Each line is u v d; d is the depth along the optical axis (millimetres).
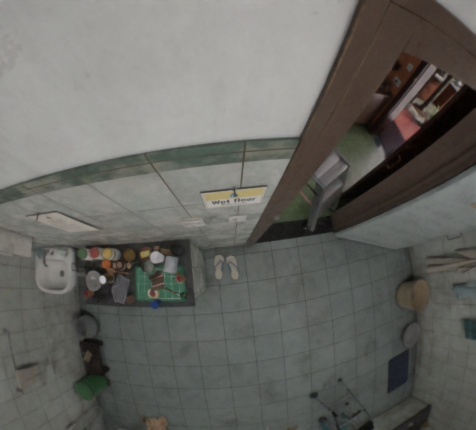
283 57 206
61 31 116
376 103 2107
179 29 160
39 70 145
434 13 85
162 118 292
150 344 1780
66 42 131
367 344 1704
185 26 158
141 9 128
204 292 1969
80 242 1169
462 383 637
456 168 620
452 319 1144
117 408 1459
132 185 485
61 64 154
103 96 223
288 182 574
